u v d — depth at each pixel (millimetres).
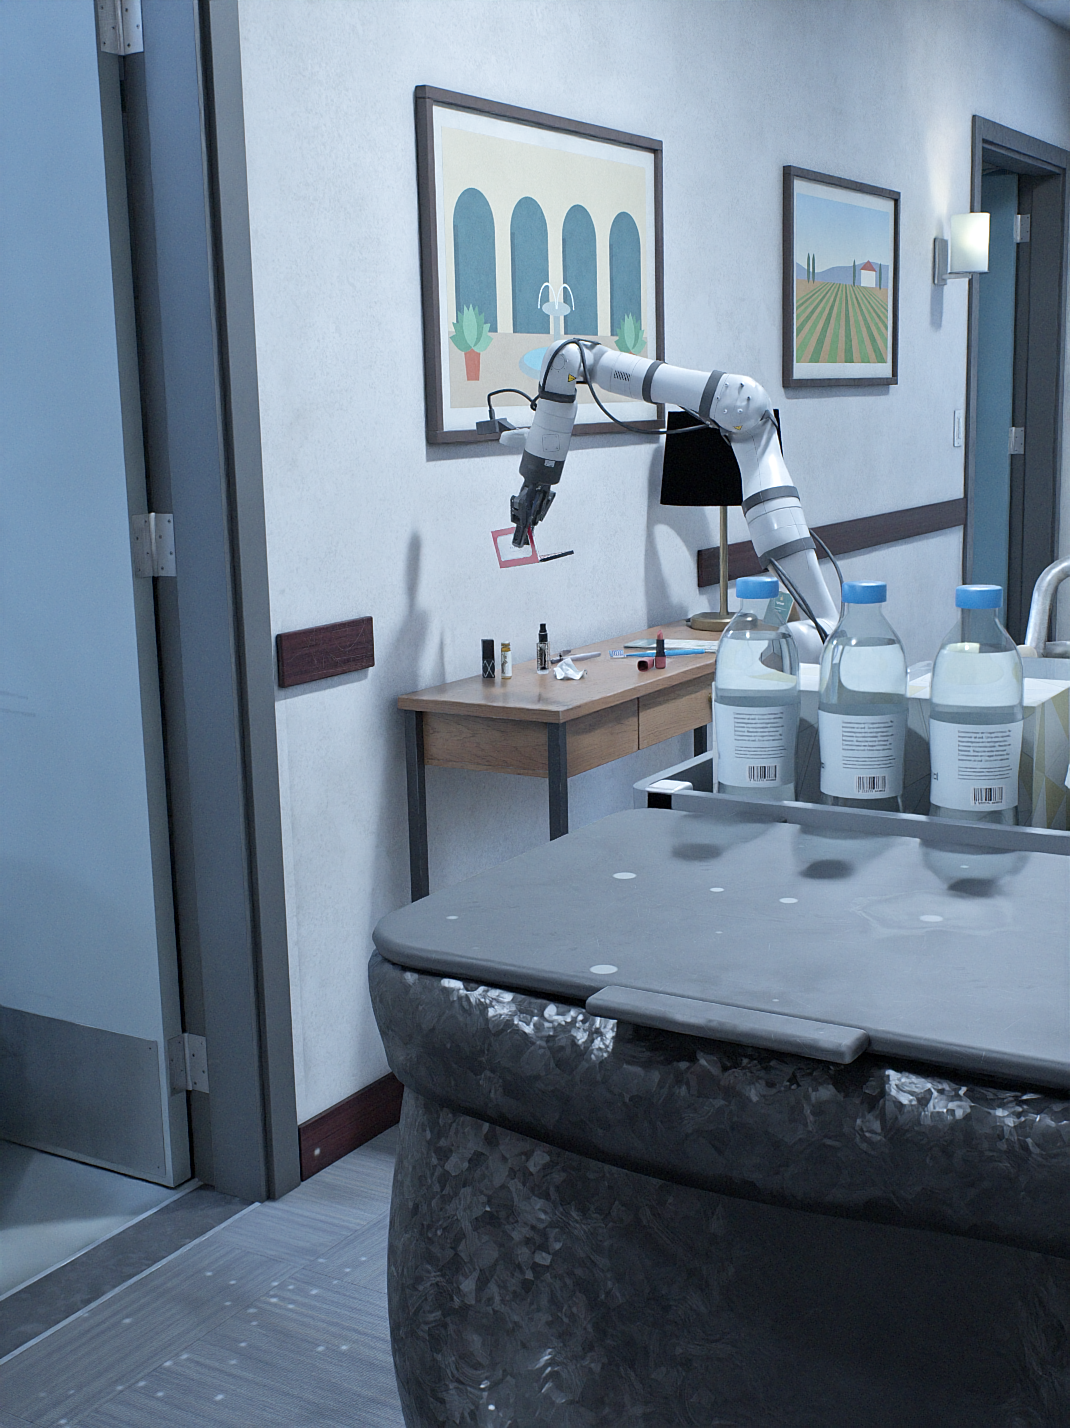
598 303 3608
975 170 5599
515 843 3513
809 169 4453
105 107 2635
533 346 3405
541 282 3412
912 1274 850
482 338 3250
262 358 2745
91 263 2689
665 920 976
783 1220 884
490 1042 905
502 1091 906
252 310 2692
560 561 3580
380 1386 2358
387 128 2974
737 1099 835
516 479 3412
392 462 3059
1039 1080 764
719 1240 899
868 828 1189
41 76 2677
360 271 2941
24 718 2943
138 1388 2367
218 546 2705
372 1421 2278
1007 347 6659
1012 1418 829
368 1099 3124
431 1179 939
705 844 1137
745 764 1258
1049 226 6540
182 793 2853
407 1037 939
